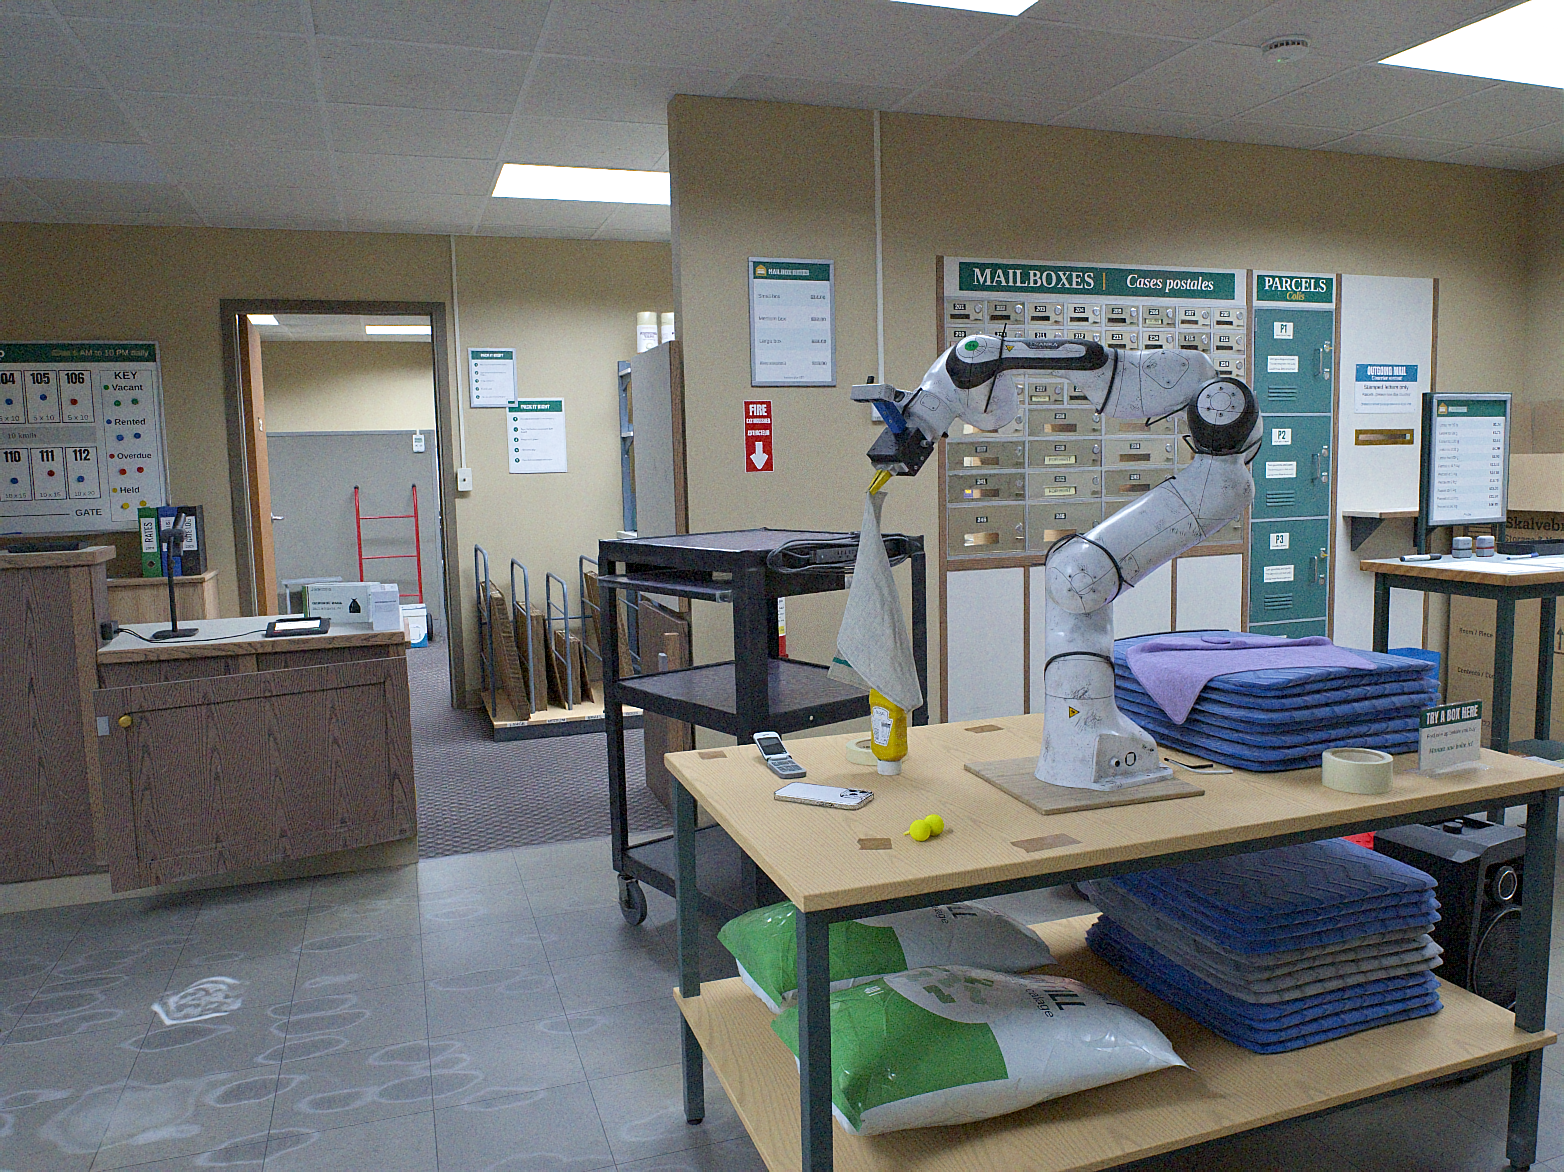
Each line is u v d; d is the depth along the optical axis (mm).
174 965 2925
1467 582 3109
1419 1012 1979
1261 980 1886
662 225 5713
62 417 5275
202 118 3763
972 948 2018
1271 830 1659
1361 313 4652
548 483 6054
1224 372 4591
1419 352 4773
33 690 3247
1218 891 1951
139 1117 2226
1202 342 4406
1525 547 3432
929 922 2038
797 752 2119
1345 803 1728
